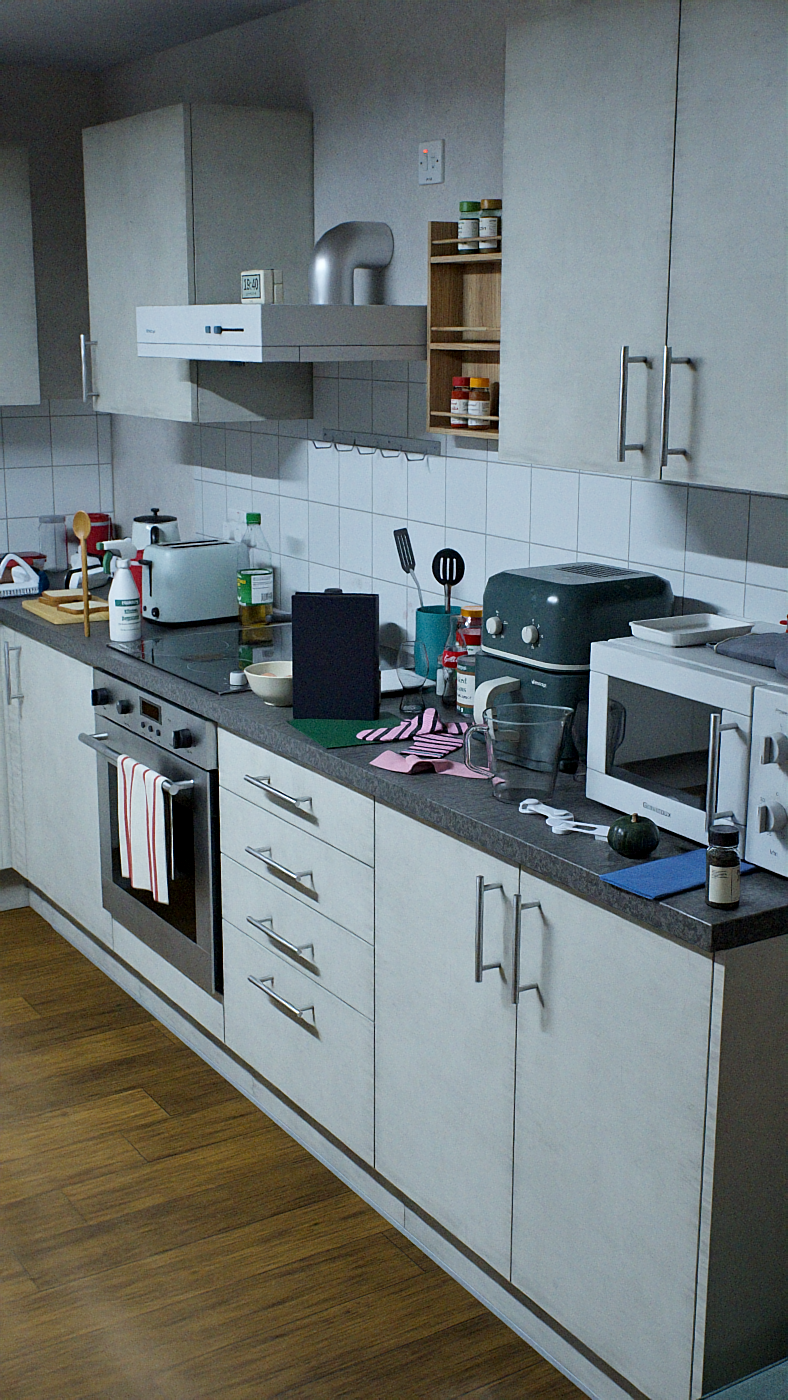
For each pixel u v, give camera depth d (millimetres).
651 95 2275
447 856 2524
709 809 2156
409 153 3384
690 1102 2095
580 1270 2353
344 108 3579
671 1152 2140
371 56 3462
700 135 2203
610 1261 2287
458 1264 2776
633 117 2311
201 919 3315
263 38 3848
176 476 4573
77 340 4819
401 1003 2704
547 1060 2360
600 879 2138
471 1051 2534
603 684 2391
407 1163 2753
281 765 2974
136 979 3918
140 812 3363
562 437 2539
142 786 3346
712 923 1985
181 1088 3482
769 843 2126
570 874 2214
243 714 3039
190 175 3566
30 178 4648
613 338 2407
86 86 4682
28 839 4291
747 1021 2050
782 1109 2121
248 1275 2799
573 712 2616
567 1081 2323
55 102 4643
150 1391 2495
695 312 2253
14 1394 2488
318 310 3131
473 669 2992
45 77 4614
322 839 2872
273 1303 2720
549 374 2548
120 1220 2970
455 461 3365
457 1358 2576
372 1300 2728
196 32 4042
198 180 3577
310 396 3835
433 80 3279
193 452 4458
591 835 2325
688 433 2294
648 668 2297
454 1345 2609
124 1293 2747
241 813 3146
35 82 4602
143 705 3437
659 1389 2226
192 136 3550
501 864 2399
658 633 2373
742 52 2119
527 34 2491
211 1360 2570
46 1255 2858
